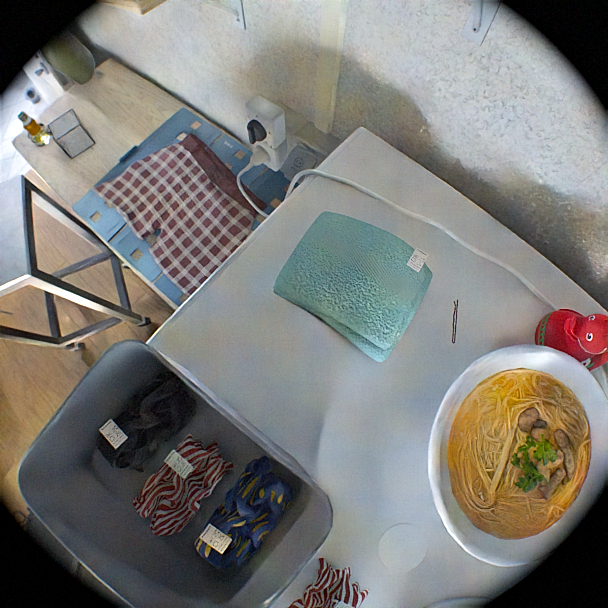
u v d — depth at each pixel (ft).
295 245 1.207
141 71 2.798
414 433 1.032
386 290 1.045
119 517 0.894
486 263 1.191
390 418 1.045
